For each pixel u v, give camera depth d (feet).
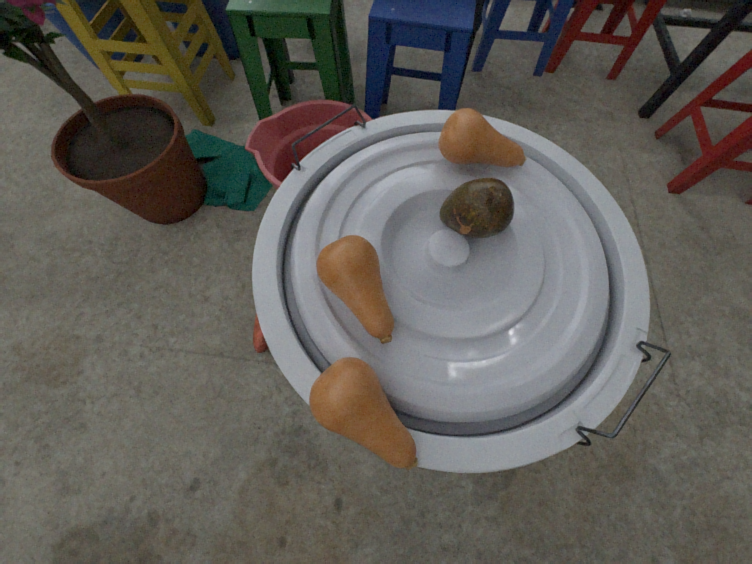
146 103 3.044
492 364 1.112
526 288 1.213
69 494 2.454
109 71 3.453
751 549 2.374
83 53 4.131
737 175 3.787
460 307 1.227
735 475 2.562
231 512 2.423
